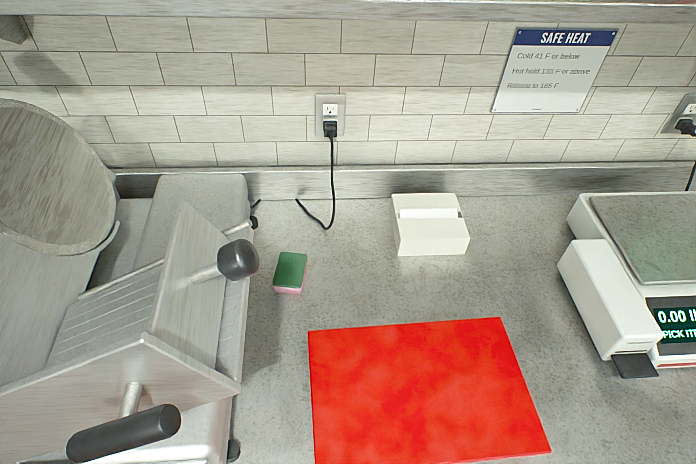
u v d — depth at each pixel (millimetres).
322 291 1035
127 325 650
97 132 1072
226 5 599
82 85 983
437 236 1083
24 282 712
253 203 1213
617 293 932
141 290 686
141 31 909
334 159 1184
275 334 957
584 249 1009
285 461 793
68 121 1045
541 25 962
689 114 1157
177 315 493
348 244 1132
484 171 1205
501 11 632
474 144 1183
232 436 816
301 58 976
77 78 971
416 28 947
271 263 1082
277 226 1162
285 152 1156
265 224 1165
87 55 936
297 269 1033
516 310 1024
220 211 981
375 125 1116
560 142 1199
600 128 1175
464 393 876
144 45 930
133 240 1012
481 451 806
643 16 652
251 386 879
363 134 1133
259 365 909
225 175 1059
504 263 1114
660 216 1065
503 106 1098
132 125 1065
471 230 1184
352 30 940
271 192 1203
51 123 876
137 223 1047
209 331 531
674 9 648
